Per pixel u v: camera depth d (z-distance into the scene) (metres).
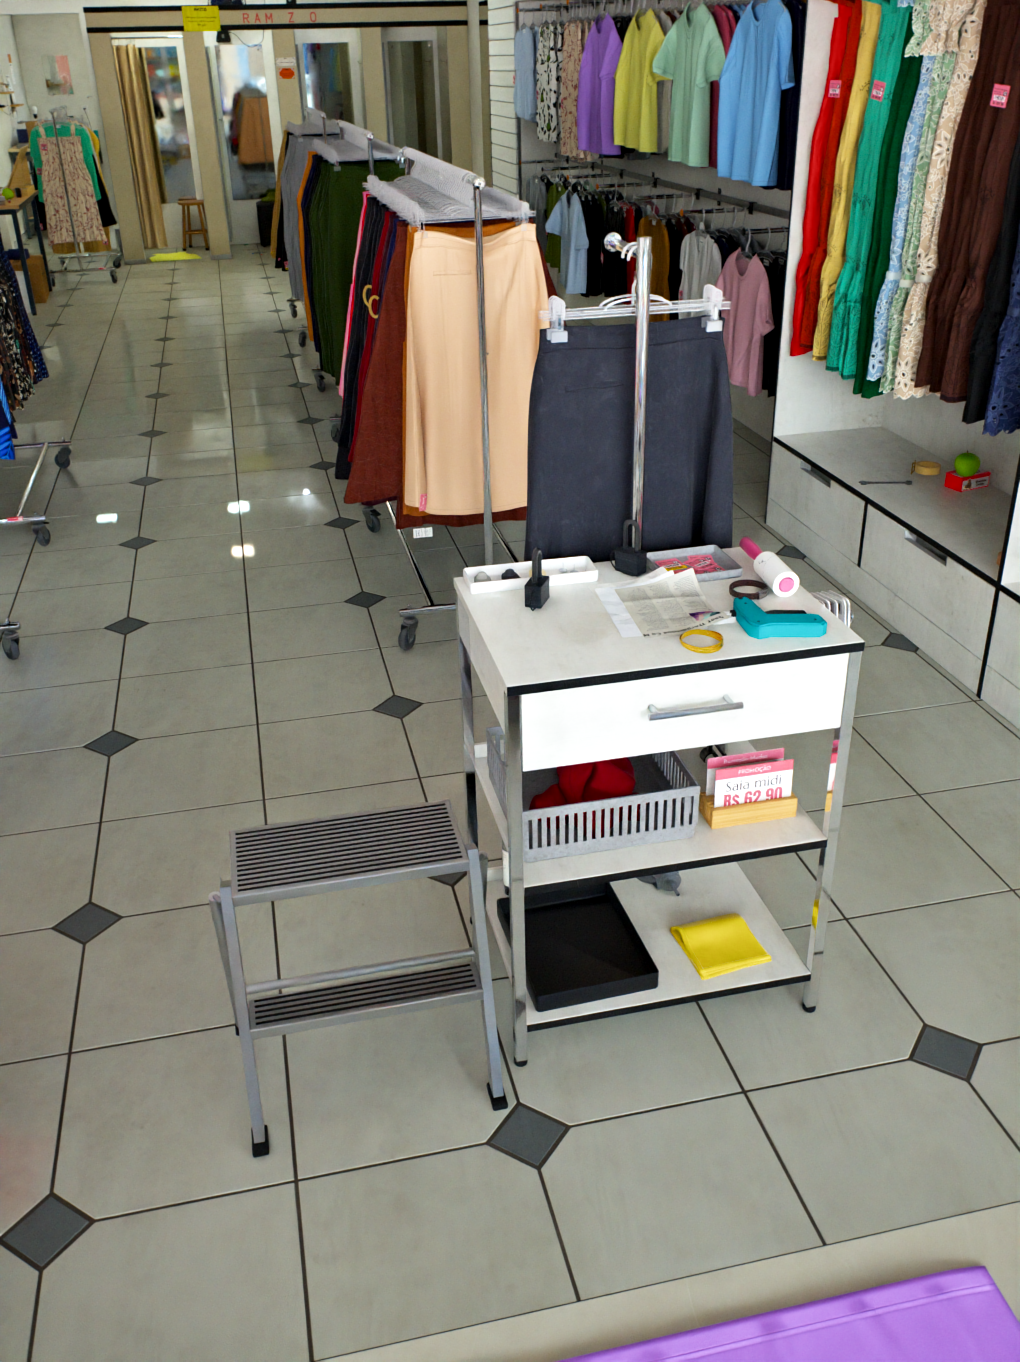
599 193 7.170
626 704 1.913
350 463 4.324
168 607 4.136
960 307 3.321
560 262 7.871
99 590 4.284
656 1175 2.000
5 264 5.039
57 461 5.573
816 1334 0.847
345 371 4.179
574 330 2.148
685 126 5.281
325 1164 2.036
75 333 8.416
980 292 3.276
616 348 2.177
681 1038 2.277
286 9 10.614
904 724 3.310
